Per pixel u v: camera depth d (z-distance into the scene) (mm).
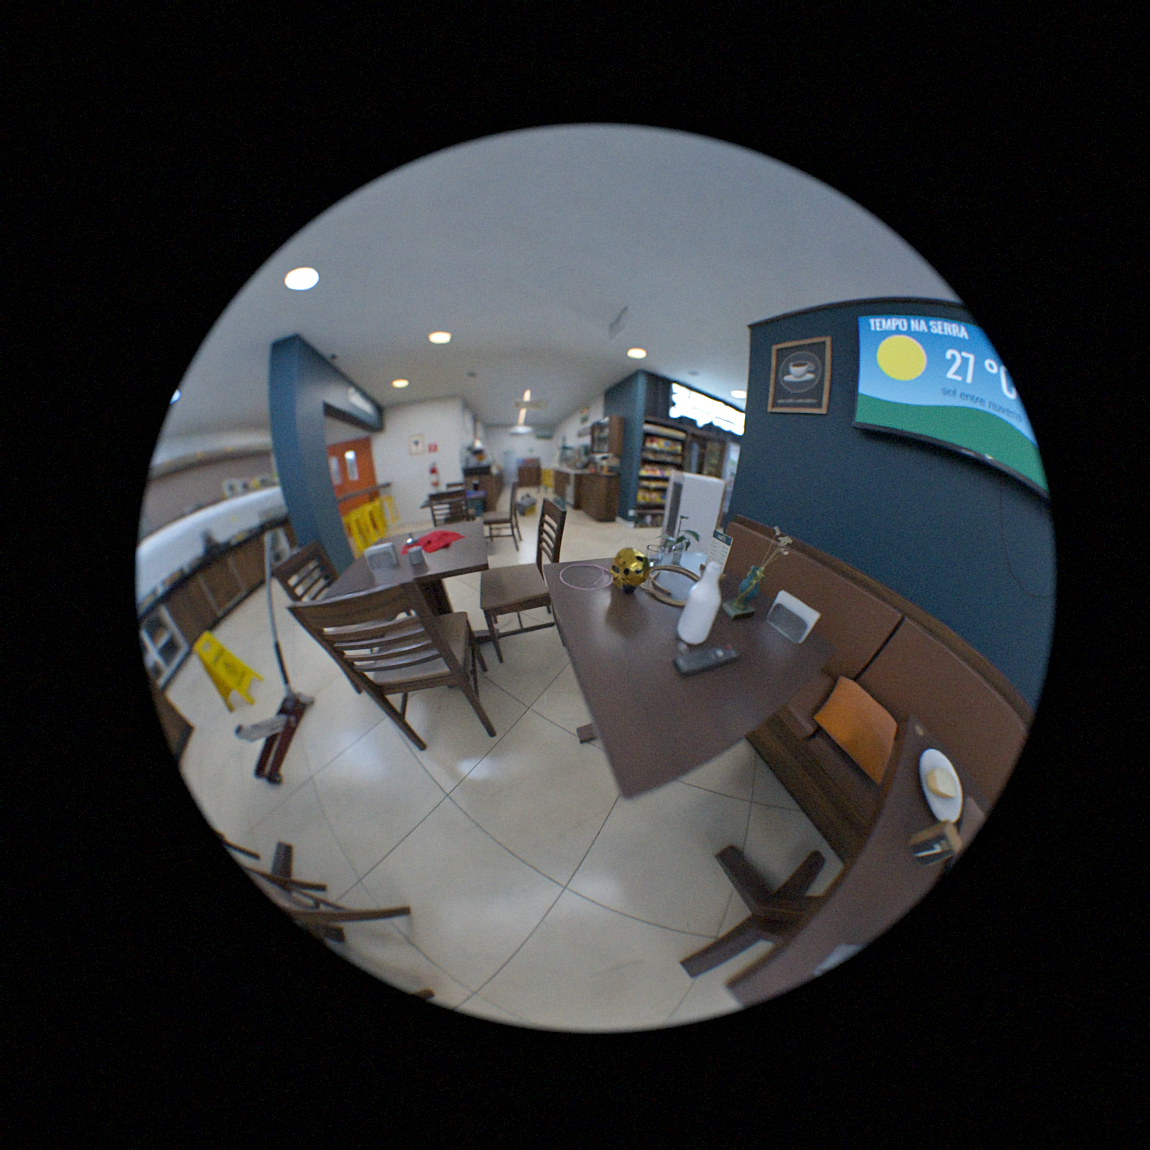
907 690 328
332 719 645
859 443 489
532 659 1341
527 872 378
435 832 424
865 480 515
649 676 433
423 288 577
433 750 733
